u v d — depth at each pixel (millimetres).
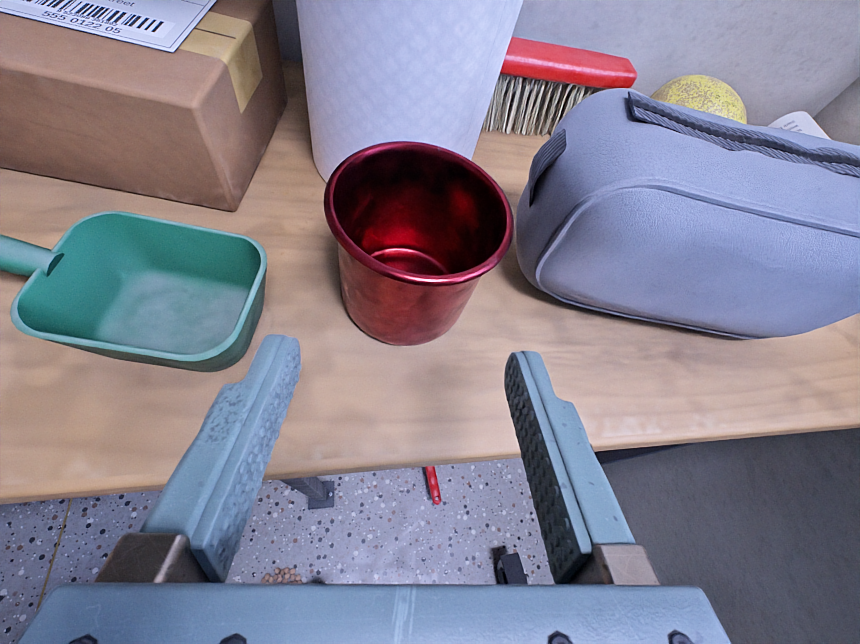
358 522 872
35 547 746
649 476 710
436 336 219
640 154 165
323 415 197
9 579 717
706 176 168
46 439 170
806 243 179
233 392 108
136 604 57
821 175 177
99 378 185
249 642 55
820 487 450
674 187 165
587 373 241
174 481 85
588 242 192
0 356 182
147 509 808
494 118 340
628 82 329
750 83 408
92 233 183
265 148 277
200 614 57
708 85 314
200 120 190
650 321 272
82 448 170
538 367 132
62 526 768
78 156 216
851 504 423
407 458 196
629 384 243
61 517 775
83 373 185
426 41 175
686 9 338
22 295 157
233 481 88
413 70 186
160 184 229
